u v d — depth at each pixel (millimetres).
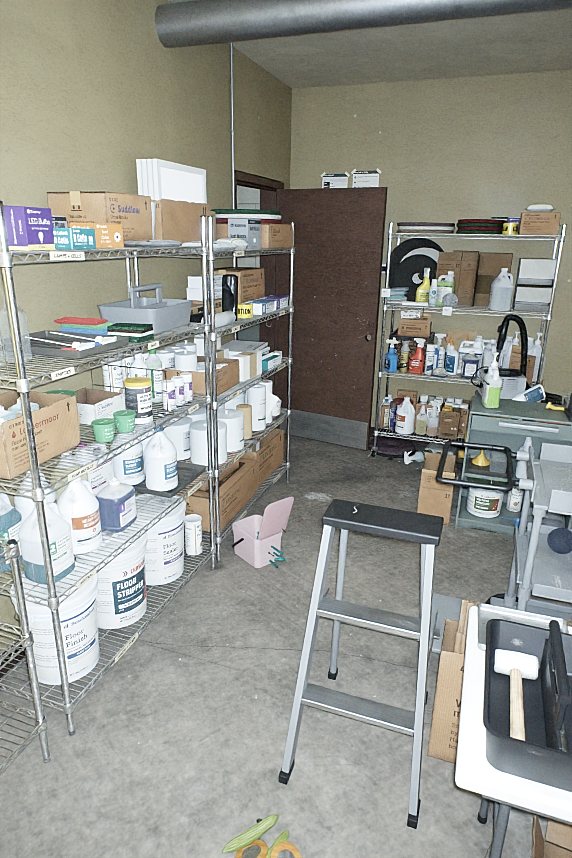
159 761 2020
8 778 1948
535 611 2562
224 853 1725
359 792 1920
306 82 4420
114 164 2660
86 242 1891
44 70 2200
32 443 1732
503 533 3600
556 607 2564
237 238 3064
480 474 3536
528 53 3633
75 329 2324
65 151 2357
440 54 3683
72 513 2110
